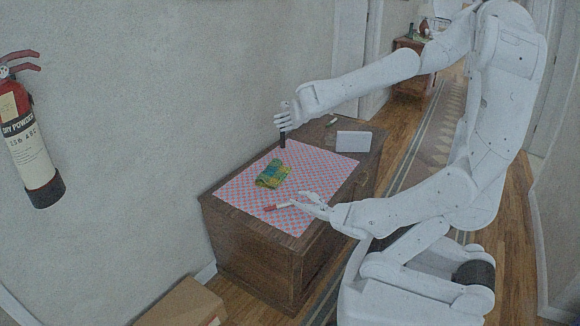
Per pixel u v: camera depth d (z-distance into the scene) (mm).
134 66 707
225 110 1101
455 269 931
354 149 1349
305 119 929
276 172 1169
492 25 312
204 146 1061
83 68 575
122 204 802
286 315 1153
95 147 674
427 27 3579
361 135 1307
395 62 736
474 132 421
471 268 831
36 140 449
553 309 911
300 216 987
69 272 658
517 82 319
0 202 440
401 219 606
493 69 334
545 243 1264
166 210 979
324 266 1307
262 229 933
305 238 902
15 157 415
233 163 1247
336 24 1642
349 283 957
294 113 903
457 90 4025
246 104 1200
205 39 896
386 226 663
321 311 1178
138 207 863
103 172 716
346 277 984
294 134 1506
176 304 1007
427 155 2328
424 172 2111
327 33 1614
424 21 3566
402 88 3264
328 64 1750
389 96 3462
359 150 1351
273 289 1103
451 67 5477
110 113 688
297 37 1363
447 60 704
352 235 788
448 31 691
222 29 944
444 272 953
